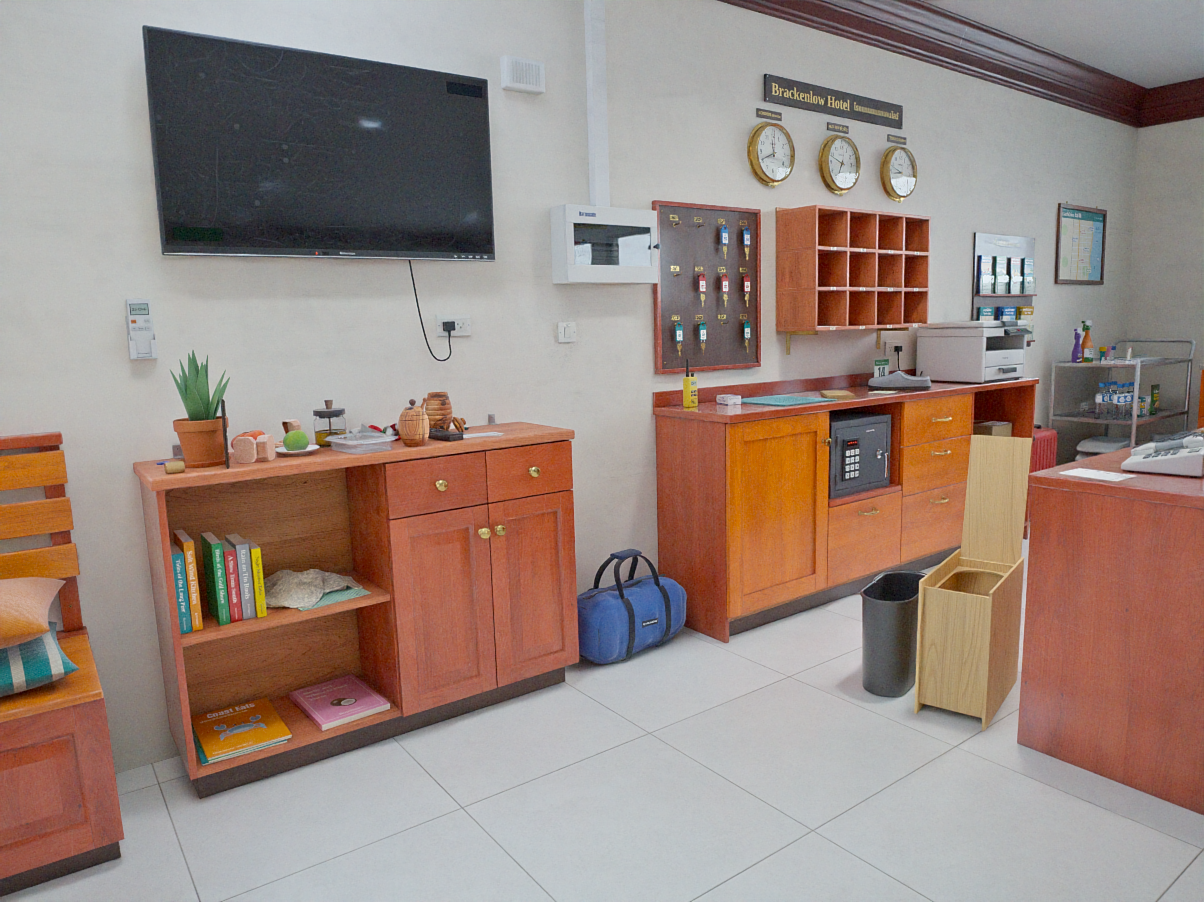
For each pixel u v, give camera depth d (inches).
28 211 77.00
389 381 100.33
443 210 98.68
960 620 91.50
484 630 96.42
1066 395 206.05
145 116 81.93
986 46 166.99
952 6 152.45
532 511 98.67
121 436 83.76
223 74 82.86
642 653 115.75
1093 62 187.58
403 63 97.11
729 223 129.95
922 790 79.80
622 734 92.88
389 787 83.12
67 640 79.32
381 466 87.81
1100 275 210.16
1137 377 180.60
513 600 98.67
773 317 139.26
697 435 118.41
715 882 67.55
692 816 76.88
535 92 106.93
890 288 143.50
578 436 117.91
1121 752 79.01
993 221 177.37
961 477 150.08
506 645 98.45
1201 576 71.88
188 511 87.96
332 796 81.66
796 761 86.00
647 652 116.05
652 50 118.52
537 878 68.68
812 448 124.53
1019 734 87.50
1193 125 205.50
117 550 84.60
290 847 73.51
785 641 118.53
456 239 100.08
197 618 80.16
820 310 141.50
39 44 76.00
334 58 89.22
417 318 101.62
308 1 89.98
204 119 82.30
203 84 81.88
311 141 88.76
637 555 115.31
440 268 102.72
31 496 79.58
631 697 102.13
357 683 97.45
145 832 75.98
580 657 114.96
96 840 69.14
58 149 77.87
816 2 136.51
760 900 65.21
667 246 122.96
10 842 65.58
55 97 77.25
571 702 101.21
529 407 112.56
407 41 97.10
